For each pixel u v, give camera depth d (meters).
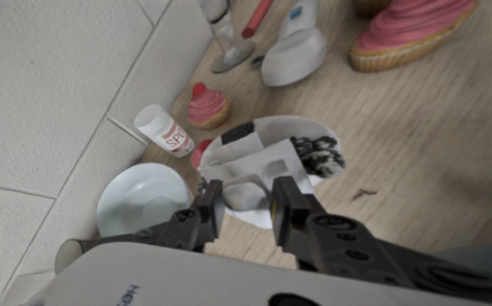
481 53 0.139
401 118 0.154
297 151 0.105
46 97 0.225
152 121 0.210
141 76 0.295
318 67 0.211
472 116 0.132
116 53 0.256
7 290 0.309
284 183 0.077
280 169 0.093
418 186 0.136
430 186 0.133
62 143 0.262
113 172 0.344
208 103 0.235
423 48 0.147
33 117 0.226
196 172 0.271
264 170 0.098
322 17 0.228
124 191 0.308
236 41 0.311
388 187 0.146
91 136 0.285
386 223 0.140
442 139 0.137
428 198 0.132
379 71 0.172
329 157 0.097
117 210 0.308
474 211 0.118
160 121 0.214
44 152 0.252
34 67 0.206
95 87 0.257
